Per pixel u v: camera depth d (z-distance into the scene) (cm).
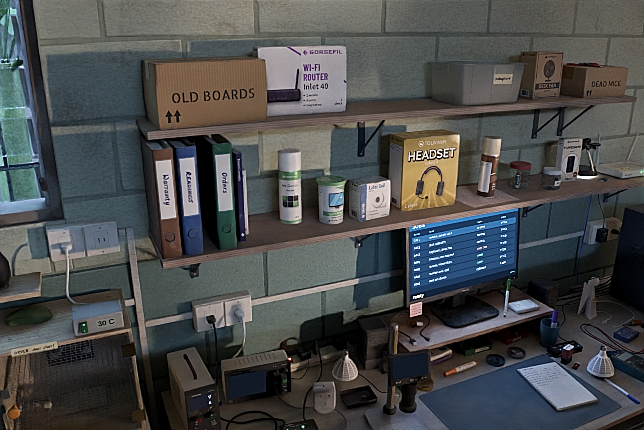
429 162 165.8
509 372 179.5
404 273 181.5
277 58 140.4
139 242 154.1
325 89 147.7
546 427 154.2
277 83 142.4
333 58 145.8
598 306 221.4
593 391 169.1
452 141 166.6
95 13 132.3
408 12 167.1
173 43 142.1
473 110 161.0
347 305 191.0
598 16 199.7
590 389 170.1
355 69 165.7
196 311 162.7
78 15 130.9
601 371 173.8
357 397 168.3
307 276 180.6
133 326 160.9
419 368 143.7
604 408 161.3
